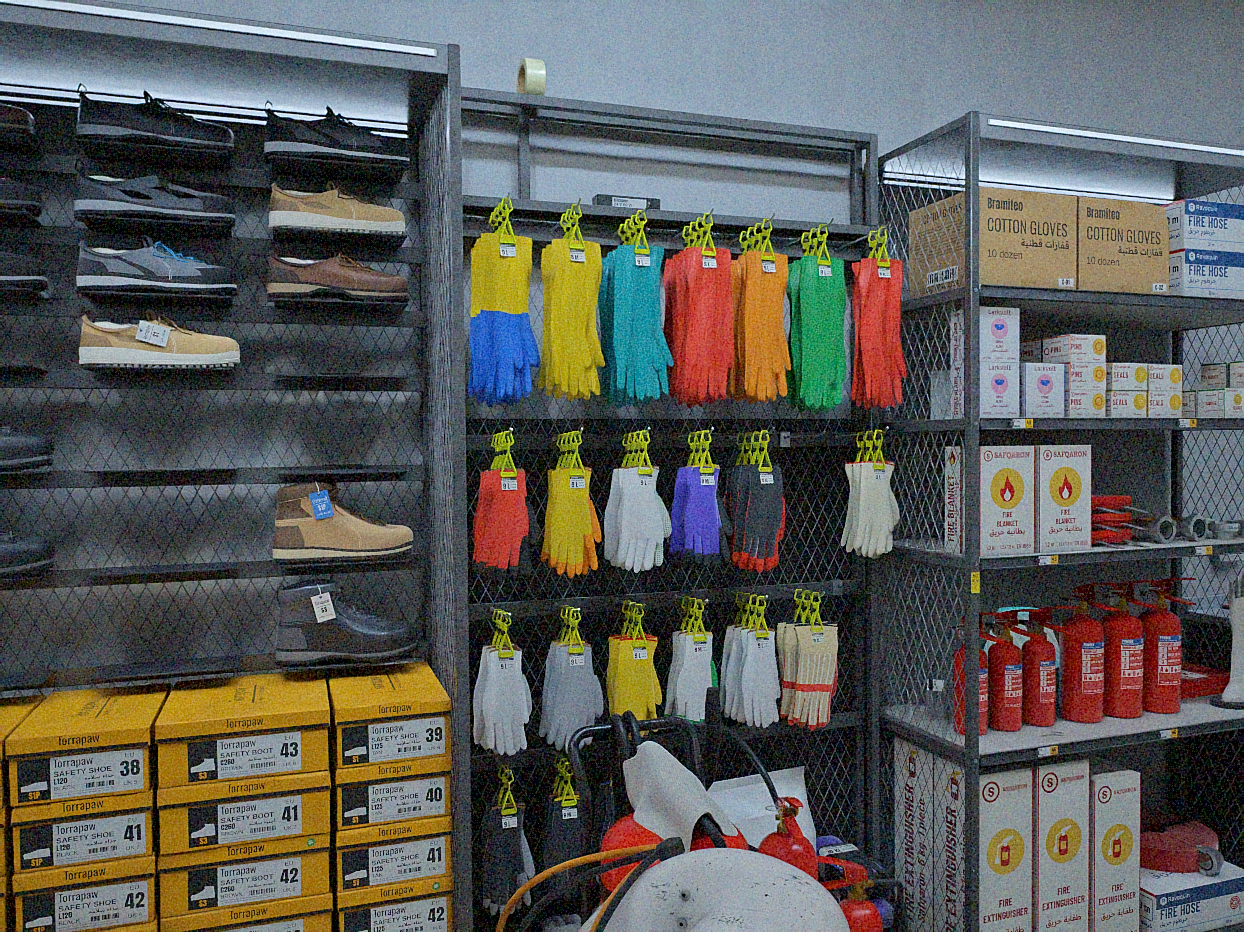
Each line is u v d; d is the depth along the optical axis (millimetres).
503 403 2233
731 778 2630
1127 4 3146
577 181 2471
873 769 2667
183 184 2168
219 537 2209
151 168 2075
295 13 2303
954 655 2520
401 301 2162
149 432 2156
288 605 2084
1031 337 2961
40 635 2095
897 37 2859
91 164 2037
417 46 1870
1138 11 3162
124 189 1956
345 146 2091
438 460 2370
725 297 2293
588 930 572
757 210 2643
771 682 2402
